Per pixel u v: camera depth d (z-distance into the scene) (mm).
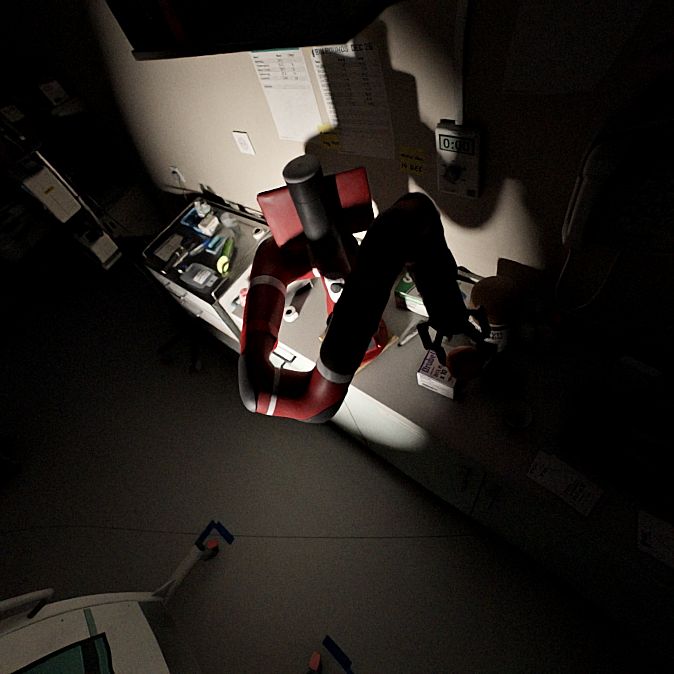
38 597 1147
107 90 1743
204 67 1171
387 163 1009
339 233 868
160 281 1909
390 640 1449
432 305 712
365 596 1563
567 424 859
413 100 815
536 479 846
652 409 827
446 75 723
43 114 2393
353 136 1011
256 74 1056
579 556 989
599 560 913
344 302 655
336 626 1530
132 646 1293
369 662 1432
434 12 656
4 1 1806
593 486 799
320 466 1943
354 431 1720
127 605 1424
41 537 2208
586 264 833
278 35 559
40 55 1969
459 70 688
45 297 3793
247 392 772
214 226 1754
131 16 759
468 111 752
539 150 715
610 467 786
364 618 1517
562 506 801
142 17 730
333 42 502
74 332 3268
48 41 1785
